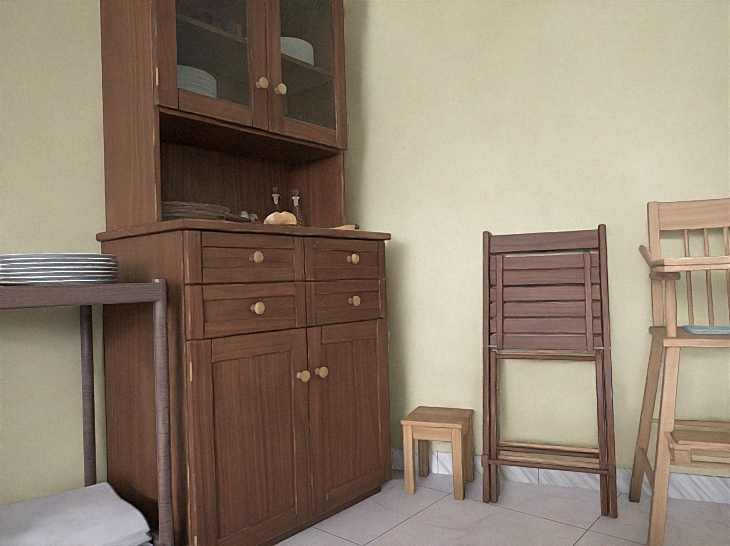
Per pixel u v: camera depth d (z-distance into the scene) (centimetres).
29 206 143.4
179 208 150.8
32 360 142.9
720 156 170.3
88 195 155.0
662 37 176.1
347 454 168.2
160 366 123.0
